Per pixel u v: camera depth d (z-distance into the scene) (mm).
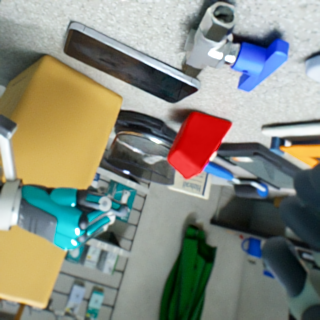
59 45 364
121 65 331
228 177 584
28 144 359
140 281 1726
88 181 385
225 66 283
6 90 536
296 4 194
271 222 2049
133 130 493
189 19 242
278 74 266
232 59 231
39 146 365
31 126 365
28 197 274
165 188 1957
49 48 381
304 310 75
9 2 314
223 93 331
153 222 1857
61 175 370
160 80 331
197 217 2009
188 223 1967
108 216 288
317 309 72
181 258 1802
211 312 1877
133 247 1759
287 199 85
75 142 389
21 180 304
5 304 1397
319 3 188
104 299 1597
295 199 83
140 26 273
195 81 317
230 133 426
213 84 321
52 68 395
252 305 1897
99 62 344
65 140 383
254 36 234
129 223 1777
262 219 2112
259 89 299
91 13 281
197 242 1774
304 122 326
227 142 462
